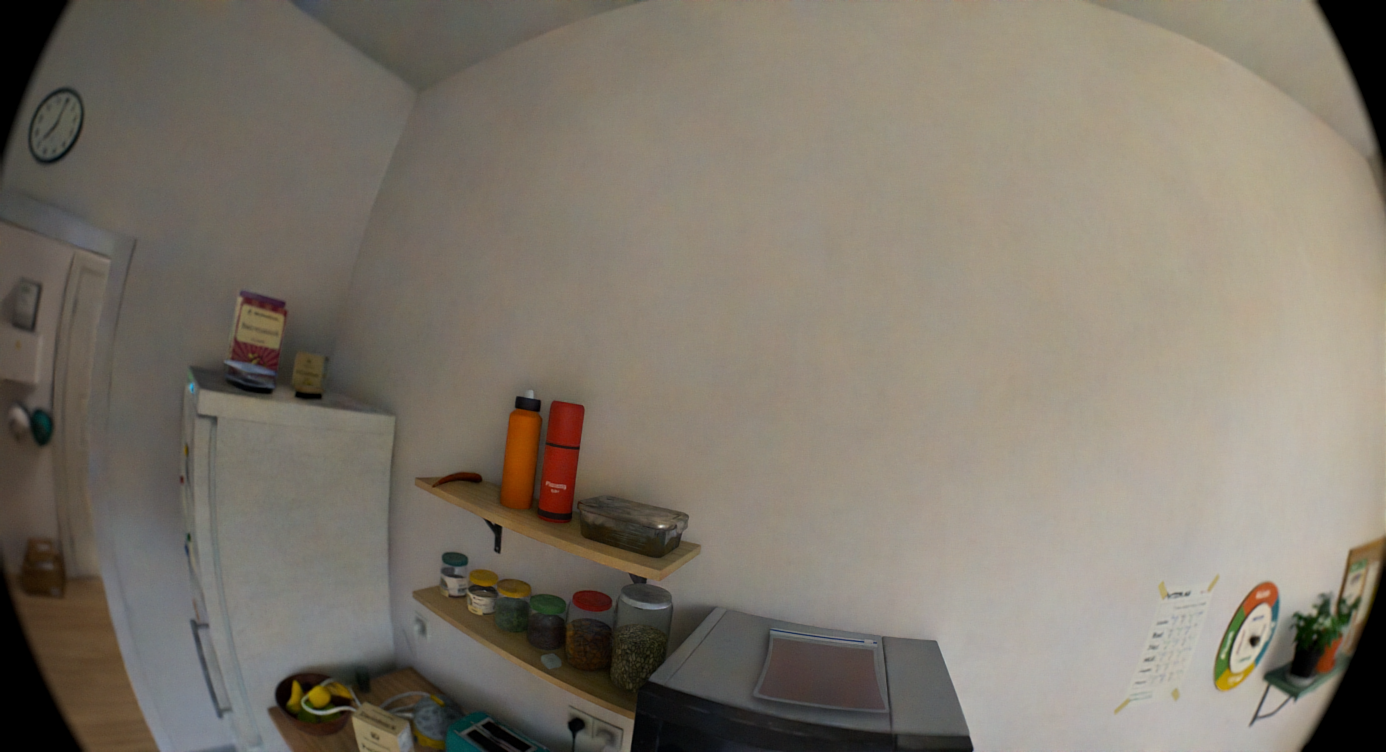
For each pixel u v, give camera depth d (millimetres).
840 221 838
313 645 779
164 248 680
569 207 1093
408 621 1110
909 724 378
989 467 665
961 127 766
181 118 601
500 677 950
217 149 798
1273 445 343
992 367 691
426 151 1469
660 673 505
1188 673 343
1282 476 309
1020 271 690
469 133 1363
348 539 971
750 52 987
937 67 801
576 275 1043
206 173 783
